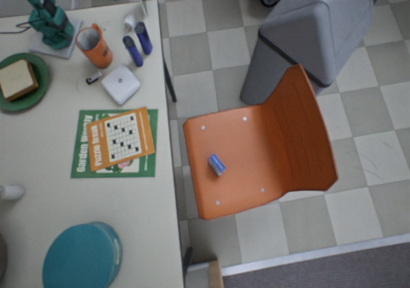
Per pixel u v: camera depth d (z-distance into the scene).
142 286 0.593
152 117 0.707
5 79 0.704
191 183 1.389
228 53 1.620
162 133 0.699
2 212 0.638
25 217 0.635
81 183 0.659
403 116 1.506
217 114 1.008
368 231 1.326
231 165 0.963
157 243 0.620
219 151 0.975
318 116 0.659
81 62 0.759
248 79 1.257
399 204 1.365
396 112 1.513
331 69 0.815
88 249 0.547
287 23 0.792
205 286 0.947
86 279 0.531
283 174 0.897
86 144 0.684
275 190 0.923
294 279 1.260
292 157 0.830
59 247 0.548
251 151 0.984
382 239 1.313
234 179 0.946
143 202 0.647
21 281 0.596
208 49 1.627
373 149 1.449
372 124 1.491
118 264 0.587
